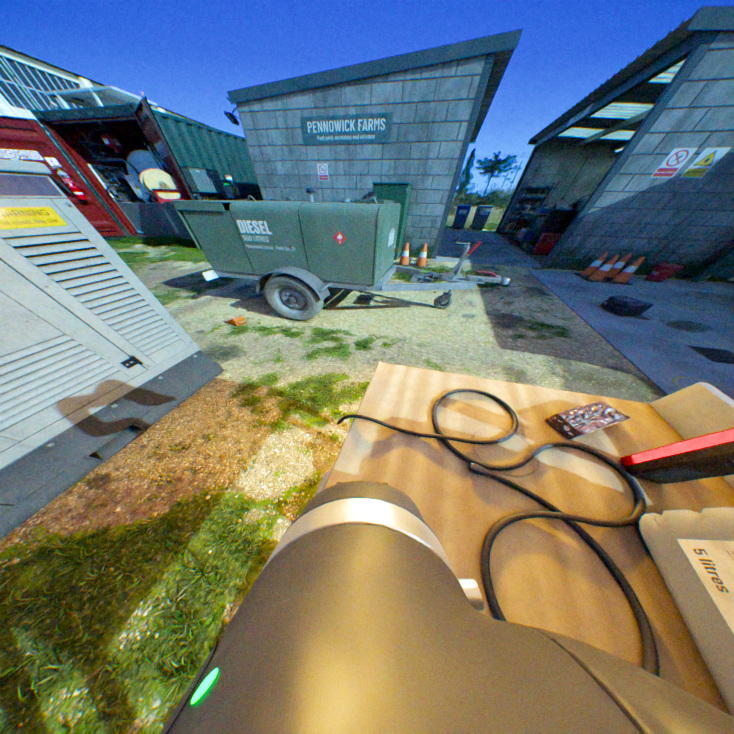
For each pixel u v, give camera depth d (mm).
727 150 2720
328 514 90
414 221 4251
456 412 362
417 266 4097
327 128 3515
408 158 3574
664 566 202
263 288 2120
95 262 825
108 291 883
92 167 4874
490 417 355
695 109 2556
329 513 90
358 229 1599
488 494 262
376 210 1490
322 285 1945
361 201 1849
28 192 657
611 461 291
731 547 170
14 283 677
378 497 103
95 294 852
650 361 1762
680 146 2778
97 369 918
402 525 85
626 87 3228
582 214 3488
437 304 2519
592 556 217
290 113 3481
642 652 171
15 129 4051
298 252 1852
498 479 270
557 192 7338
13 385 725
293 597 52
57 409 837
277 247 1861
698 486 273
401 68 2894
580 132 5639
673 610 189
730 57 2281
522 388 411
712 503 258
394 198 3697
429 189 3821
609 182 3155
